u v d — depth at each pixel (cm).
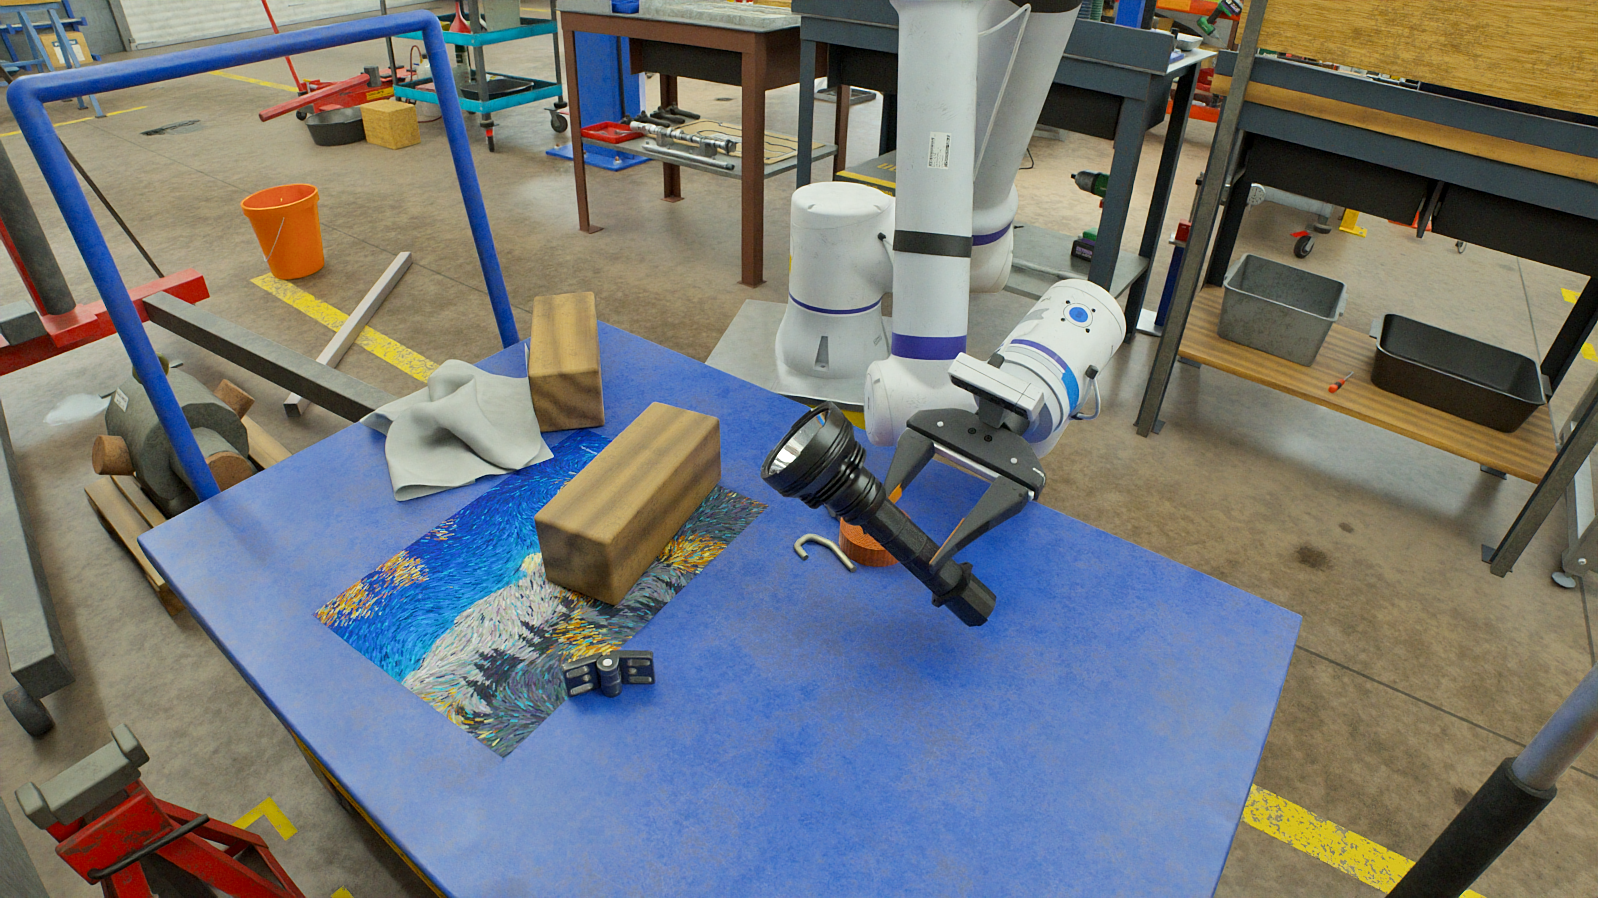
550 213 324.5
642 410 114.9
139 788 82.5
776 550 93.0
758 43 227.7
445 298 260.2
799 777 69.7
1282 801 124.0
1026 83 101.4
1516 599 162.4
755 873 62.4
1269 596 162.6
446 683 75.7
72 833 80.4
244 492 97.0
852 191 135.1
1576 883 111.2
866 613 85.7
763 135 245.7
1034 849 64.6
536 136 420.2
